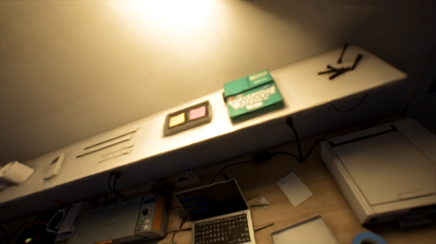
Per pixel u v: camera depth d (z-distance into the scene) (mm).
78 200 1375
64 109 765
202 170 1134
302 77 621
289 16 578
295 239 729
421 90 836
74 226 1066
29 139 875
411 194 579
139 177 1207
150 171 1165
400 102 897
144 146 682
